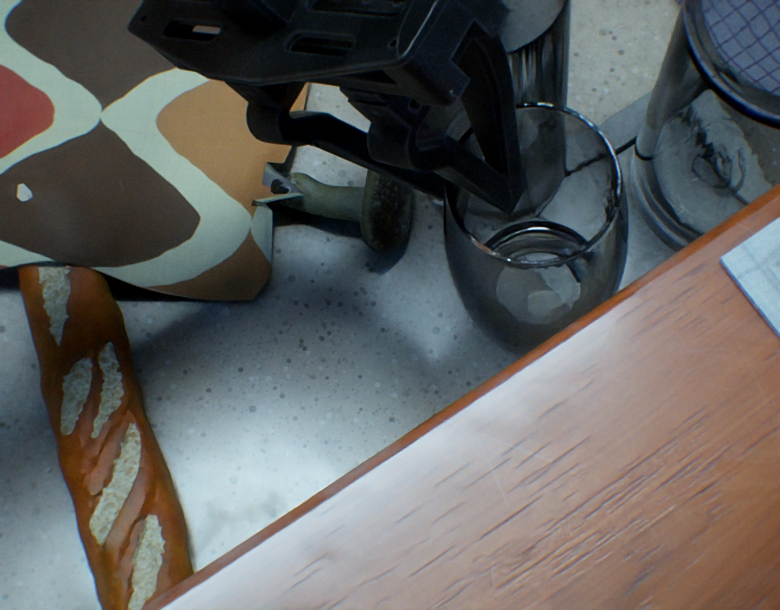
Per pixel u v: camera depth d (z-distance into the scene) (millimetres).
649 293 505
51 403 703
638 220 745
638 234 743
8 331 736
